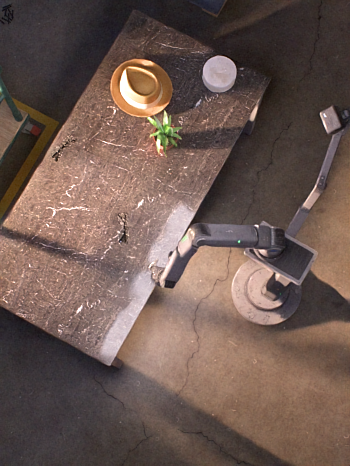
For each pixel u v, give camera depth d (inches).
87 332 136.65
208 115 144.53
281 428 161.32
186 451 160.34
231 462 159.95
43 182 141.89
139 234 140.10
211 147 143.33
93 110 144.62
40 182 141.89
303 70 176.69
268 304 161.94
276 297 158.10
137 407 162.01
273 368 163.69
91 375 163.24
